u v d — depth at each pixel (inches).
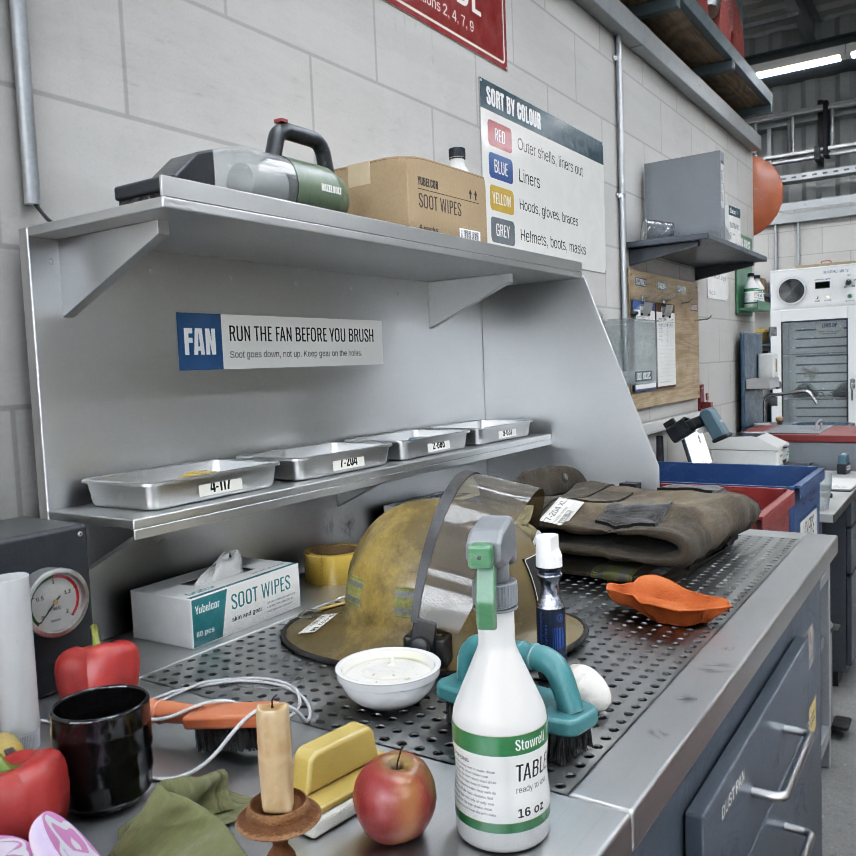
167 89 49.04
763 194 178.06
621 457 70.29
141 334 45.52
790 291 243.56
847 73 256.80
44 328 40.79
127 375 44.78
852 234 254.83
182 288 47.84
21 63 40.71
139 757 26.26
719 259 129.86
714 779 35.65
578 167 99.01
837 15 258.34
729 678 35.14
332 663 38.50
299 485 46.49
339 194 49.14
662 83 125.30
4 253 40.90
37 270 40.47
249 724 28.85
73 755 25.38
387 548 39.60
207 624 42.40
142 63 47.56
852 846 82.13
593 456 71.68
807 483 85.93
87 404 42.78
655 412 123.52
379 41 66.29
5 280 40.95
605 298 106.72
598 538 52.64
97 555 41.65
